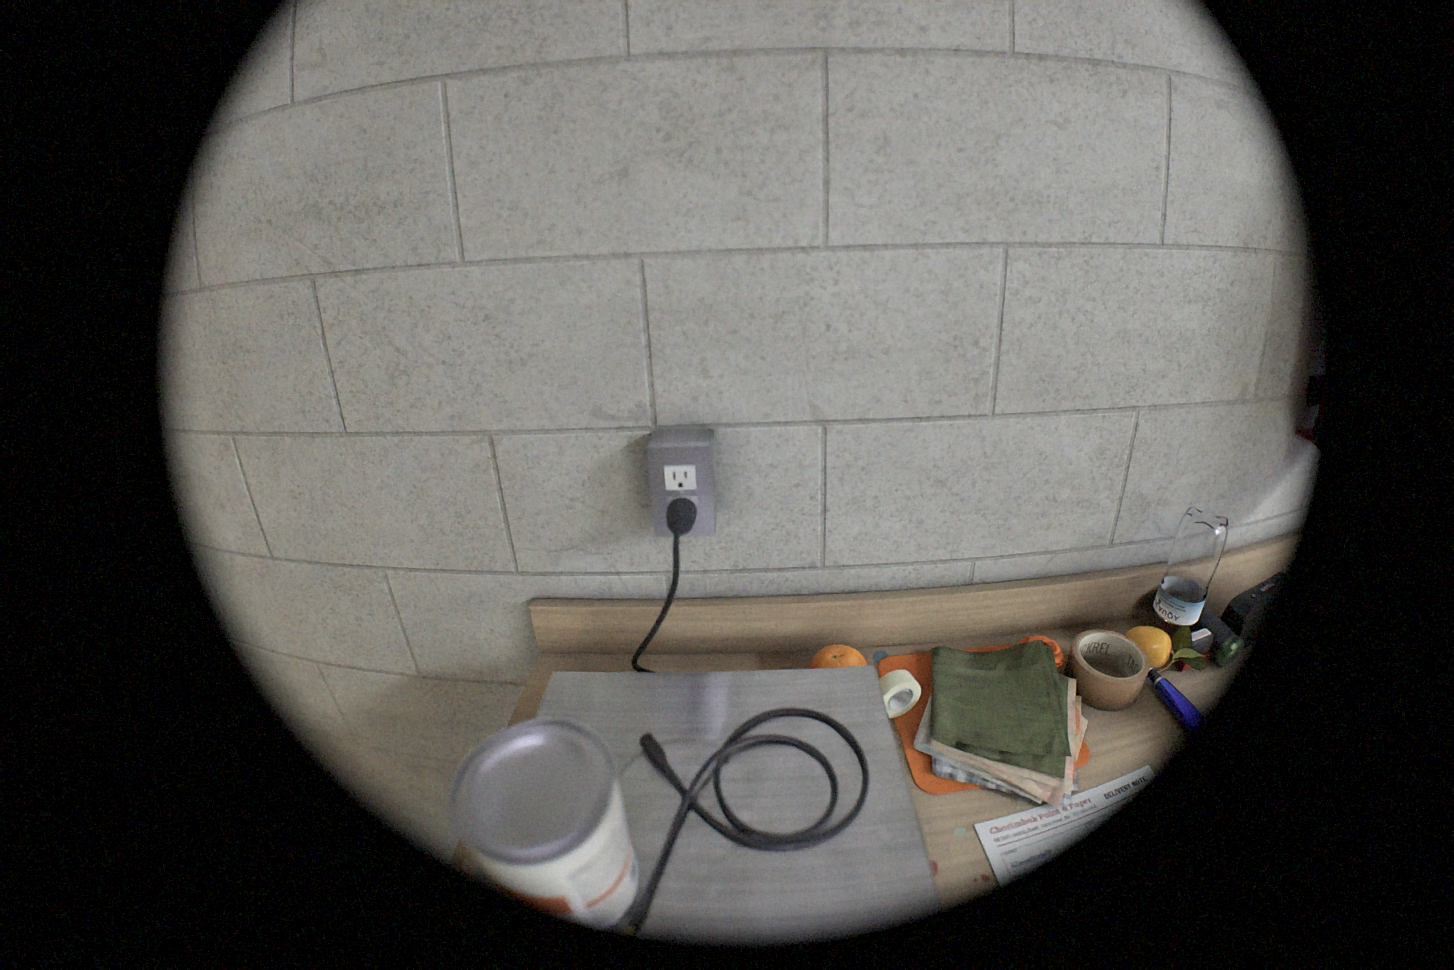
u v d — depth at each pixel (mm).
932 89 509
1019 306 567
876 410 598
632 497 625
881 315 569
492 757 305
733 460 613
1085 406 598
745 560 648
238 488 627
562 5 486
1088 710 525
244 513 637
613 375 586
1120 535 646
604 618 646
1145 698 522
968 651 623
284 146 515
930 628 653
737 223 544
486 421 600
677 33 495
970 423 602
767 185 534
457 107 510
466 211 538
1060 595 643
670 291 562
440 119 513
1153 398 596
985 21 491
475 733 736
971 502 629
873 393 592
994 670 582
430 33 490
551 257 552
